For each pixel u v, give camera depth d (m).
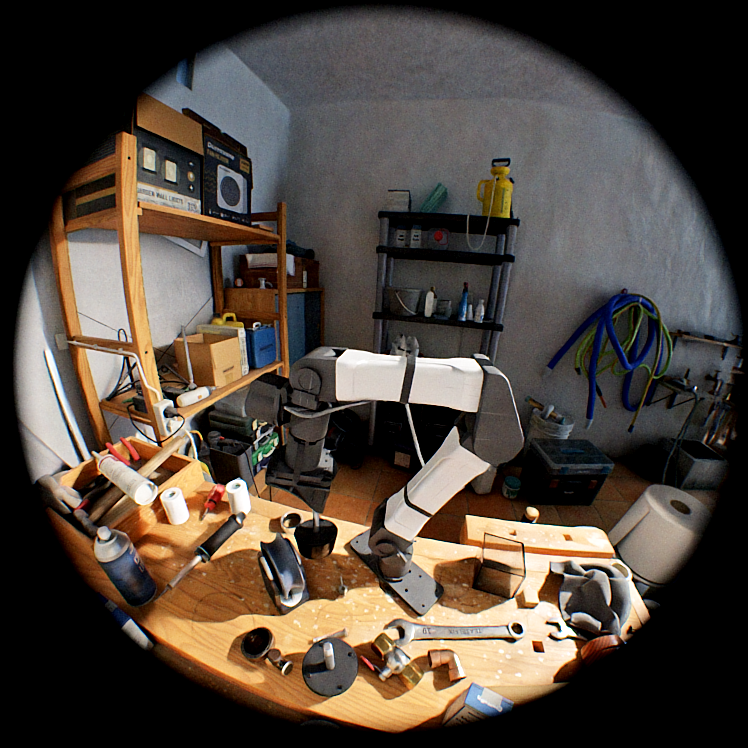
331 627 0.366
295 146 1.968
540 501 1.684
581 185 1.643
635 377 1.950
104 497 0.523
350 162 1.936
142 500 0.471
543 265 1.877
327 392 0.335
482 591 0.433
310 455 0.379
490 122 1.638
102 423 0.928
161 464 0.661
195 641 0.309
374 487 1.828
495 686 0.270
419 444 2.124
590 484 1.589
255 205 1.780
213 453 1.361
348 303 2.288
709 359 1.742
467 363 0.334
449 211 1.907
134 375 1.111
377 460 2.124
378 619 0.384
